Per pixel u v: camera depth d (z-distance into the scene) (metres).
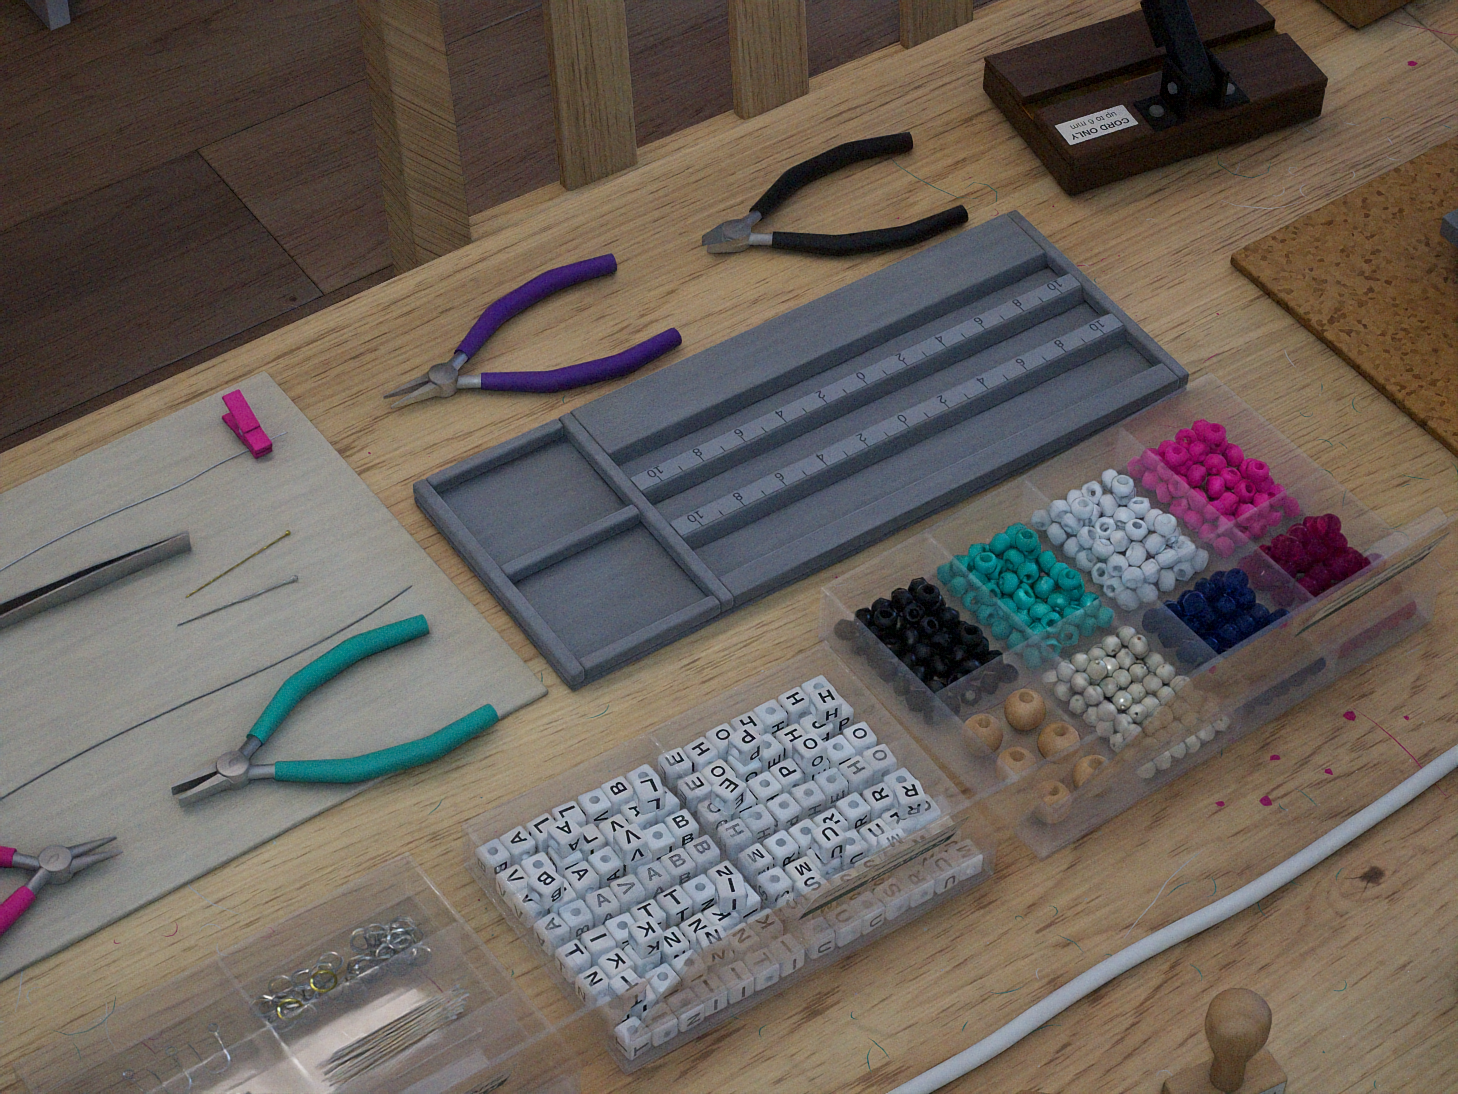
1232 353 1.503
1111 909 1.306
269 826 1.321
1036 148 1.575
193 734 1.349
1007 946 1.294
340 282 2.609
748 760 1.330
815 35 2.808
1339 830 1.324
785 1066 1.257
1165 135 1.561
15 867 1.305
